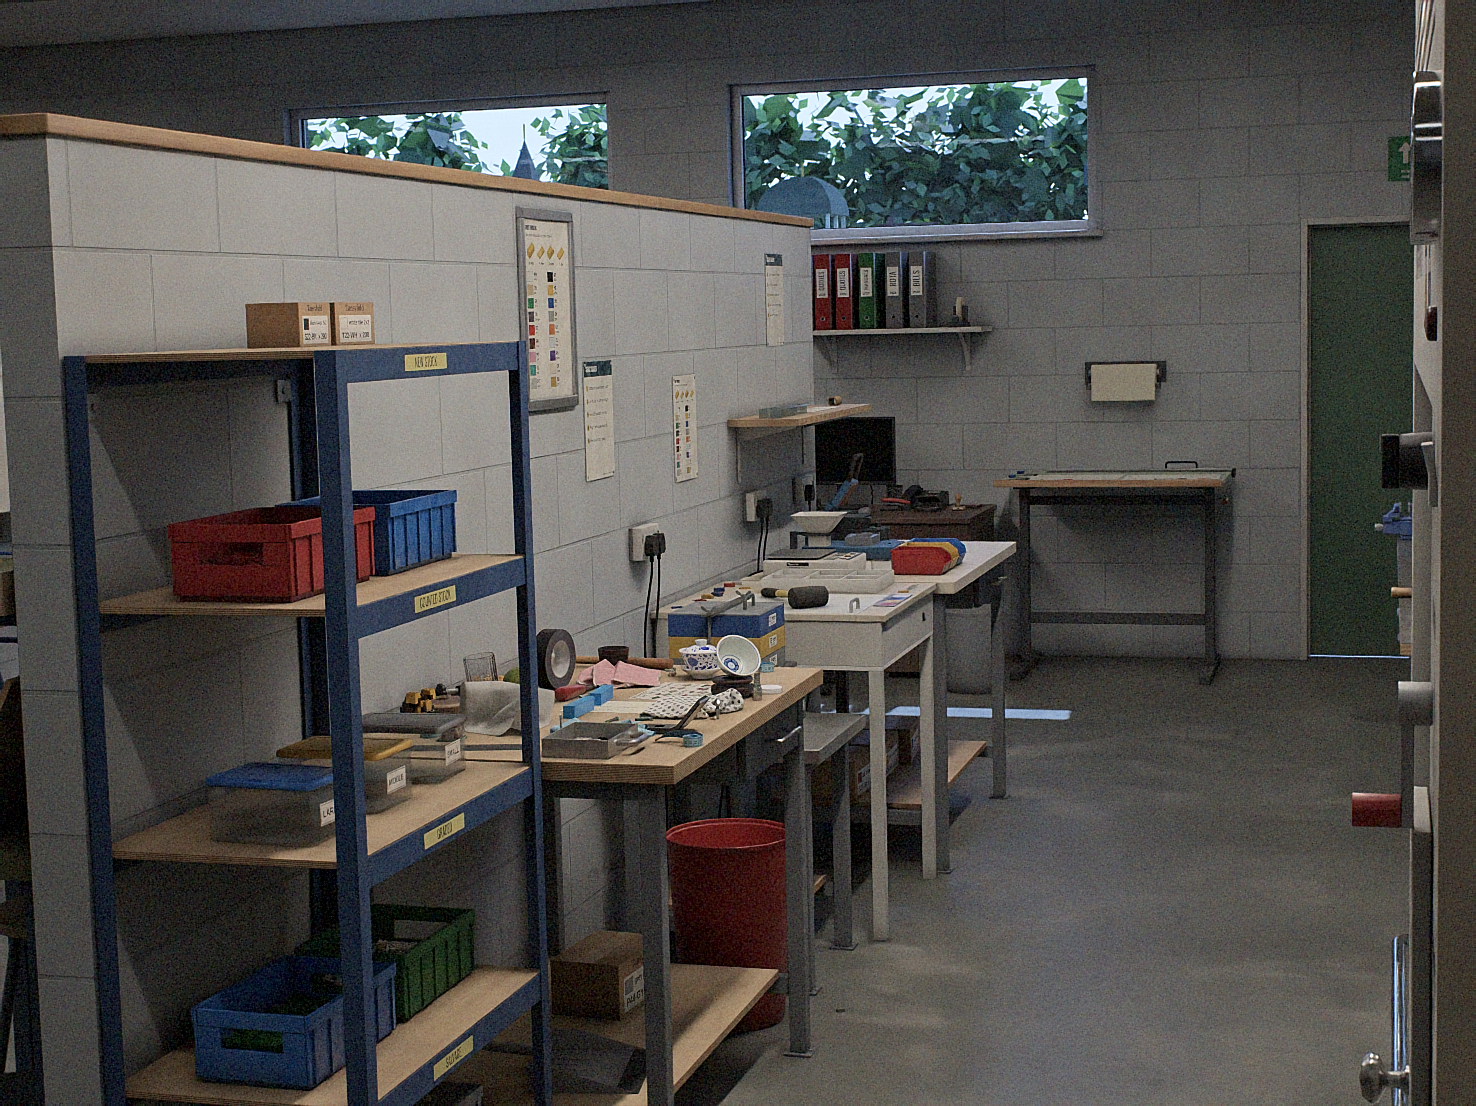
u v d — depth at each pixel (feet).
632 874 18.440
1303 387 33.842
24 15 35.416
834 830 19.289
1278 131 33.544
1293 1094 15.552
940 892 21.176
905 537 33.258
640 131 36.317
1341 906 20.334
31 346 11.058
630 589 19.363
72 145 11.126
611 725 13.844
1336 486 34.206
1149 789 25.437
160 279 11.930
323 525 10.736
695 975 16.502
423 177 15.093
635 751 13.505
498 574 12.616
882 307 35.102
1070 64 34.291
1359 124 33.211
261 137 38.205
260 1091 11.330
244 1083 11.425
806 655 19.515
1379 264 33.683
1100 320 34.582
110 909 11.298
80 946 11.352
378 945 13.153
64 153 11.059
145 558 11.800
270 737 13.131
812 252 35.736
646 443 19.761
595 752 13.301
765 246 23.498
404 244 14.883
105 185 11.414
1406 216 33.165
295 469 13.359
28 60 39.294
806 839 17.986
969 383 35.257
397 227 14.777
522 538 13.096
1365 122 33.184
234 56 38.183
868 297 34.621
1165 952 19.033
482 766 13.167
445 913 13.287
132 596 11.502
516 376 12.998
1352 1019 17.138
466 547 15.911
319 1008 11.387
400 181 14.818
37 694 11.263
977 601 23.595
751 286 22.990
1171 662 34.393
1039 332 34.864
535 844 13.169
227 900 12.653
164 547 11.982
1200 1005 17.573
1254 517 34.251
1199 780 25.849
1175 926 19.819
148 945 11.848
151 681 11.863
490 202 16.304
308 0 34.563
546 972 13.333
